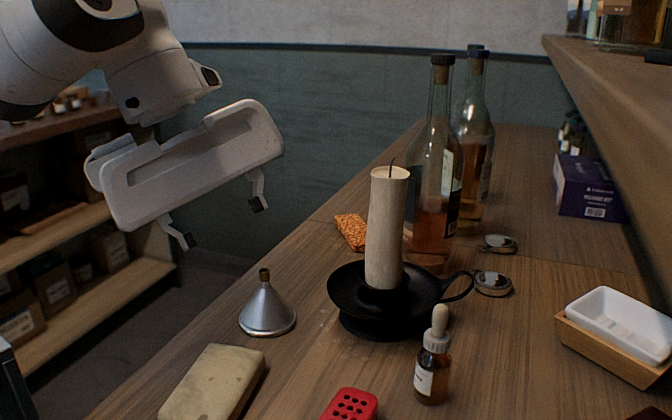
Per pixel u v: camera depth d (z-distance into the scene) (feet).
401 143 4.368
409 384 1.522
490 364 1.609
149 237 7.416
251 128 1.702
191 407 1.321
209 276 7.990
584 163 3.092
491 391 1.488
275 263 2.257
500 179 3.458
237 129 1.680
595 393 1.466
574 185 2.744
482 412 1.406
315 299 1.978
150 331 6.555
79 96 6.022
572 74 1.273
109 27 1.237
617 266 2.253
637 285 2.085
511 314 1.885
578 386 1.498
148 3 1.452
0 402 1.619
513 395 1.470
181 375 1.539
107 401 1.414
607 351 1.514
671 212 0.360
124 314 6.659
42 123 4.776
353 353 1.664
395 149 4.171
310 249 2.395
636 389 1.473
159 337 6.438
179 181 1.588
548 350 1.673
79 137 5.981
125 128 6.748
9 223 5.568
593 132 0.803
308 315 1.873
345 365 1.605
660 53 1.268
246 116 1.680
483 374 1.563
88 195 6.213
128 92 1.464
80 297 6.475
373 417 1.341
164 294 7.444
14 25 1.137
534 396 1.463
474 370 1.582
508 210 2.905
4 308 5.141
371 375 1.561
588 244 2.477
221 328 1.783
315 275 2.160
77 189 6.239
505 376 1.552
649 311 1.625
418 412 1.409
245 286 2.064
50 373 5.516
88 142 6.128
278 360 1.623
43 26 1.124
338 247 2.419
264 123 1.703
